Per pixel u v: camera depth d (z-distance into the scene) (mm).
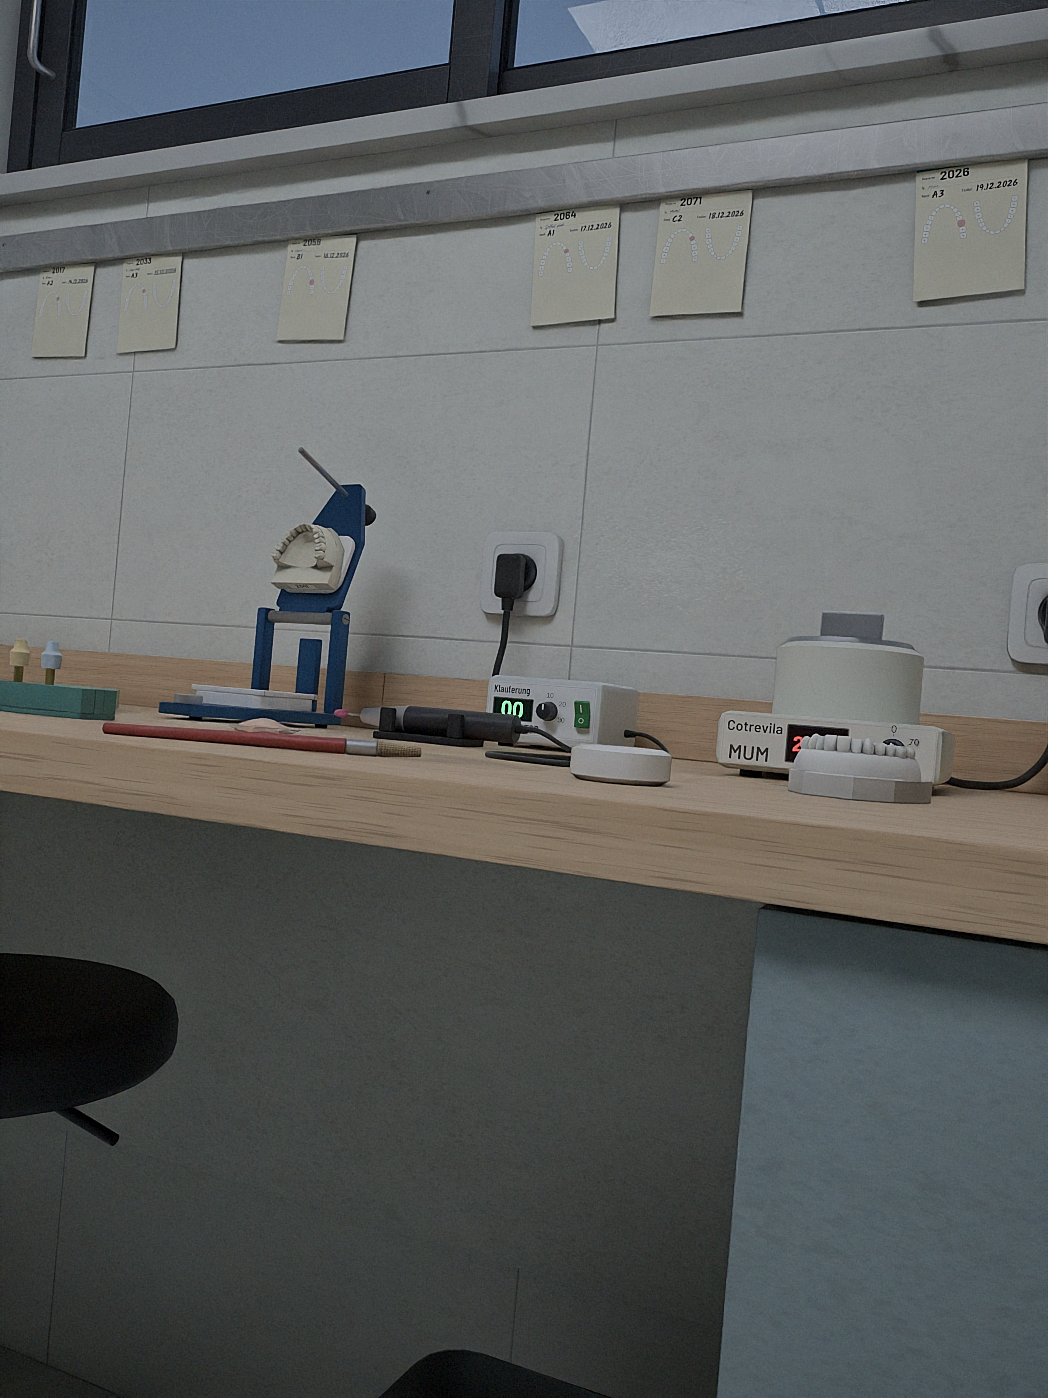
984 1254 419
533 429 1192
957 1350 422
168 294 1395
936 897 416
